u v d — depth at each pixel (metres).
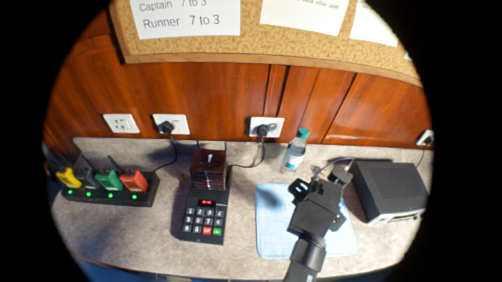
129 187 0.524
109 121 0.594
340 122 0.599
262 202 0.579
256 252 0.479
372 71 0.420
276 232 0.515
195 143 0.649
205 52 0.415
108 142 0.655
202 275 0.435
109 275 1.082
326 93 0.504
